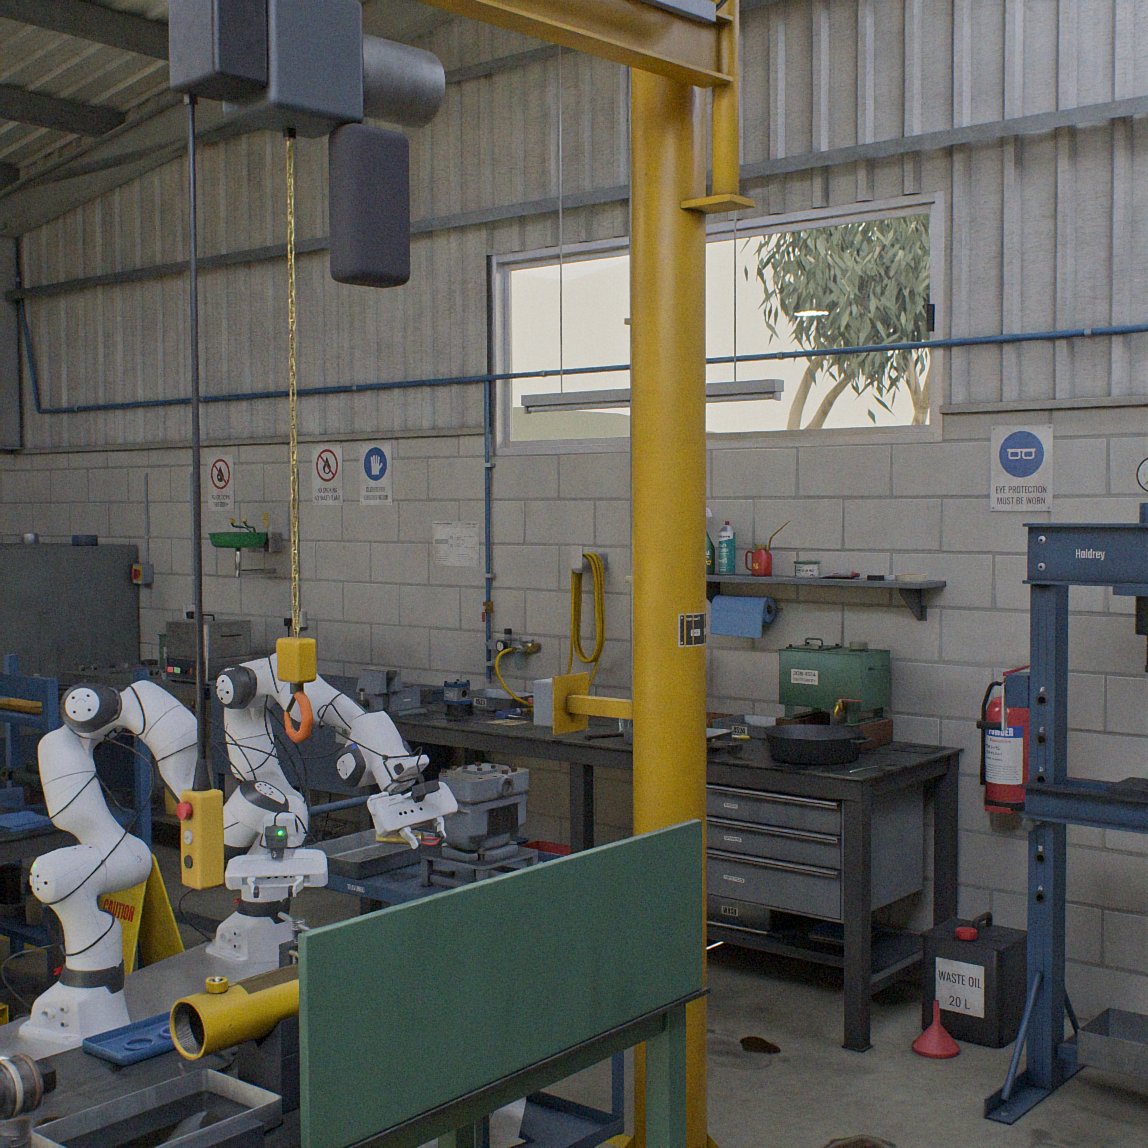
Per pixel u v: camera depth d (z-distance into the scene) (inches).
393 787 127.53
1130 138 195.77
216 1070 101.06
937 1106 175.47
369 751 128.50
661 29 124.39
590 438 257.57
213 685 284.49
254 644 312.96
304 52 95.87
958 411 211.15
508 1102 102.67
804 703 216.44
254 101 95.57
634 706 136.33
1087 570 173.50
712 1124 170.71
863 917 192.39
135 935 197.52
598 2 118.97
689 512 133.45
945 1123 170.67
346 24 98.15
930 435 215.46
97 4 283.34
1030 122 200.02
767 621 229.76
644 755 135.03
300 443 301.40
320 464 297.53
